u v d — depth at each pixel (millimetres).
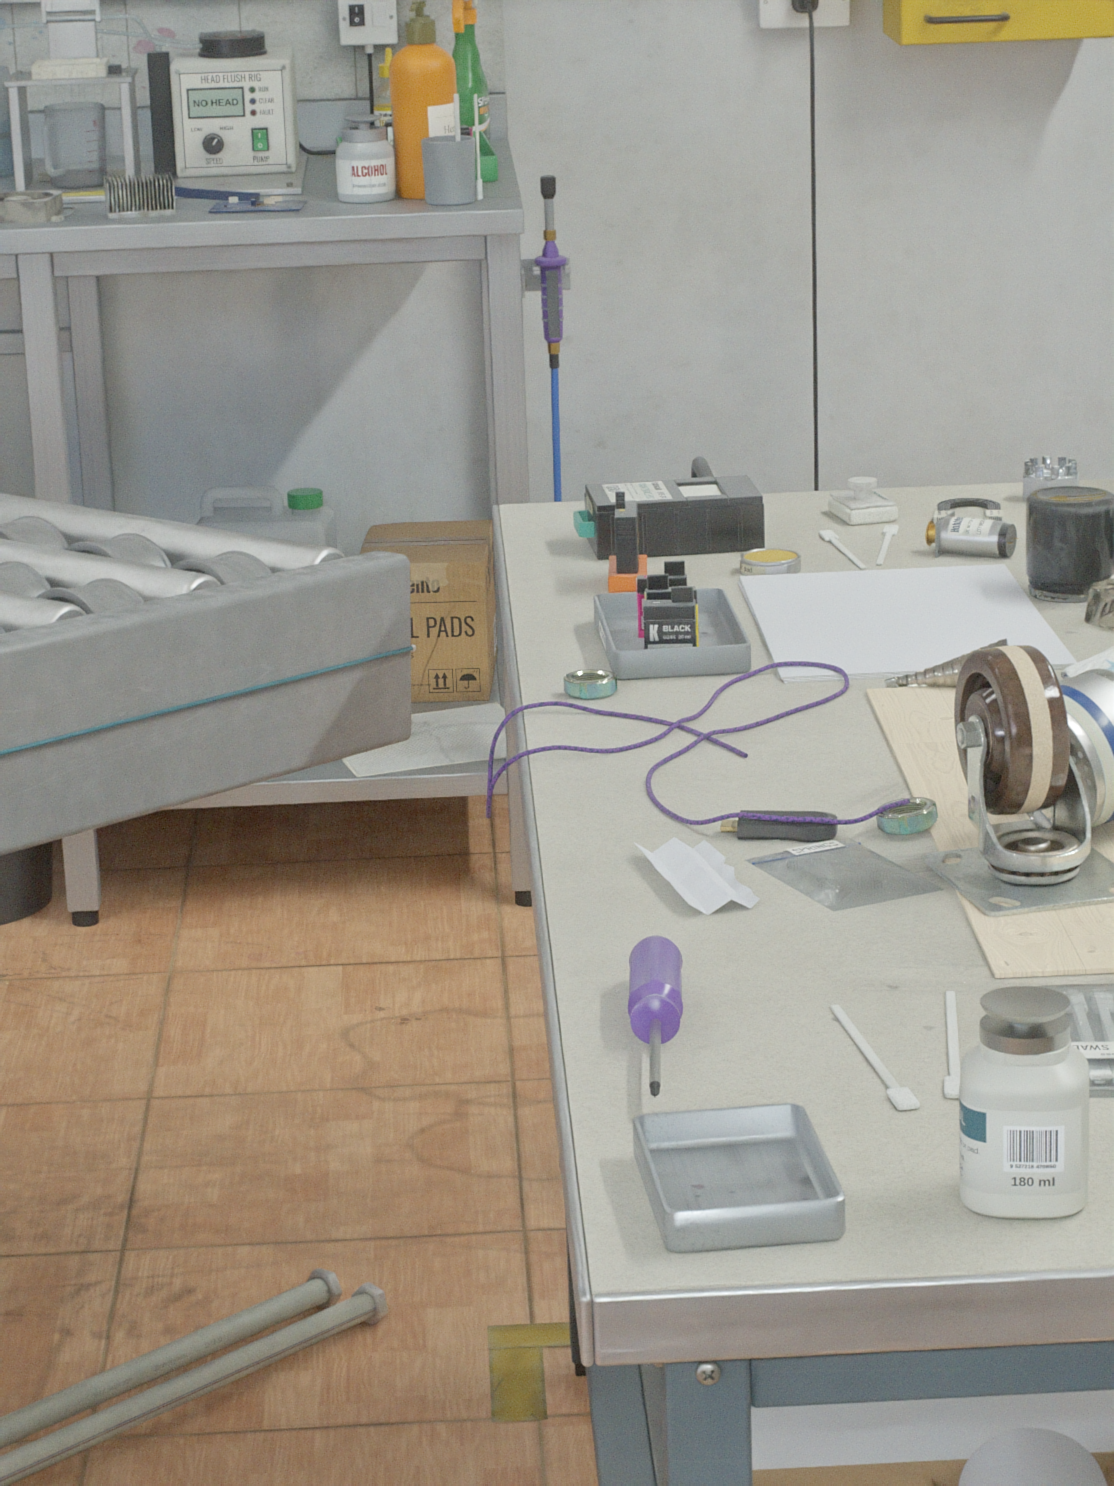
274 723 3139
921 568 2882
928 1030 1938
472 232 4294
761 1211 1675
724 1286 1648
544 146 4926
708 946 2074
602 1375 2846
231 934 4517
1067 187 4972
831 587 2834
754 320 5006
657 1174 1757
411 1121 3922
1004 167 4961
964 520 2926
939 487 3172
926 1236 1688
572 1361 3323
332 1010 4252
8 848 2914
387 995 4293
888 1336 1652
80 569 3188
